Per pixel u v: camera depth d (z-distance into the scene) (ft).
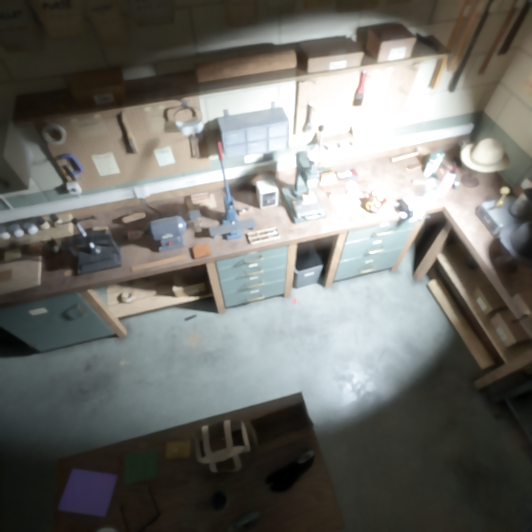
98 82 5.601
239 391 8.877
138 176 7.730
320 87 7.132
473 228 7.937
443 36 7.025
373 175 8.864
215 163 8.096
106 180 7.596
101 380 9.035
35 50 5.459
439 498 7.624
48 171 7.156
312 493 5.574
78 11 5.097
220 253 7.603
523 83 7.742
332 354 9.379
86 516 5.431
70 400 8.771
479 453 8.086
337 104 7.562
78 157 6.991
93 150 6.954
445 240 8.884
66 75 5.846
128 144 7.047
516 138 8.216
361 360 9.285
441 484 7.763
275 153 8.315
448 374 9.067
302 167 7.341
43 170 7.110
